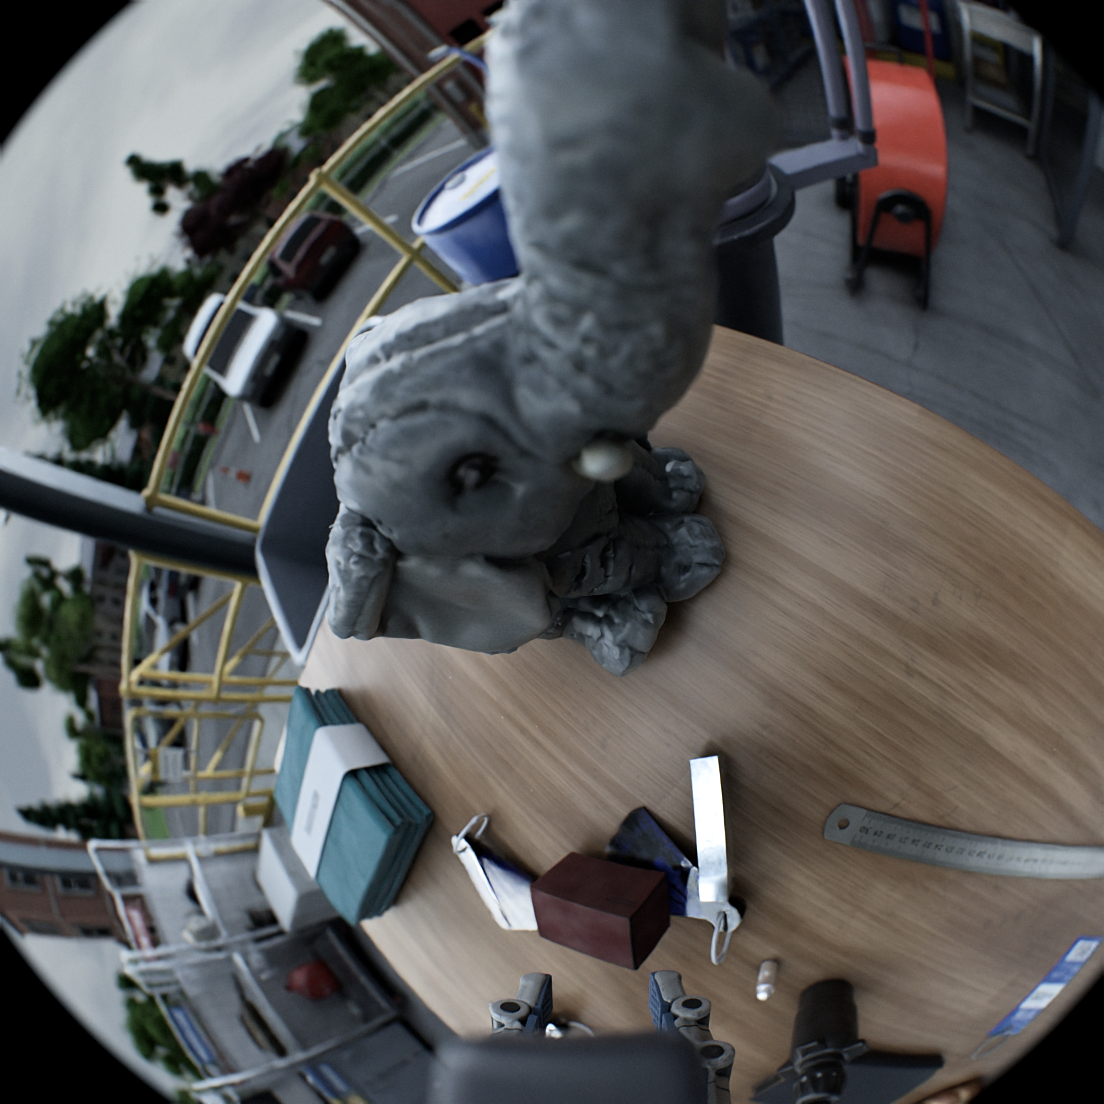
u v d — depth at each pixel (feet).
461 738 1.029
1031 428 2.083
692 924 0.620
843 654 0.651
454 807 0.988
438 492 0.342
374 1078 1.887
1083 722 0.297
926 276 2.263
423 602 0.549
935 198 1.540
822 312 3.415
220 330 2.899
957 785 0.450
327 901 4.257
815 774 0.615
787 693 0.688
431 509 0.354
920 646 0.574
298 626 2.735
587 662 0.908
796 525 0.753
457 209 2.915
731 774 0.697
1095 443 1.570
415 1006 3.638
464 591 0.477
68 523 2.106
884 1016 0.271
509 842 0.883
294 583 3.220
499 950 0.798
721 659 0.769
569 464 0.363
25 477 1.422
